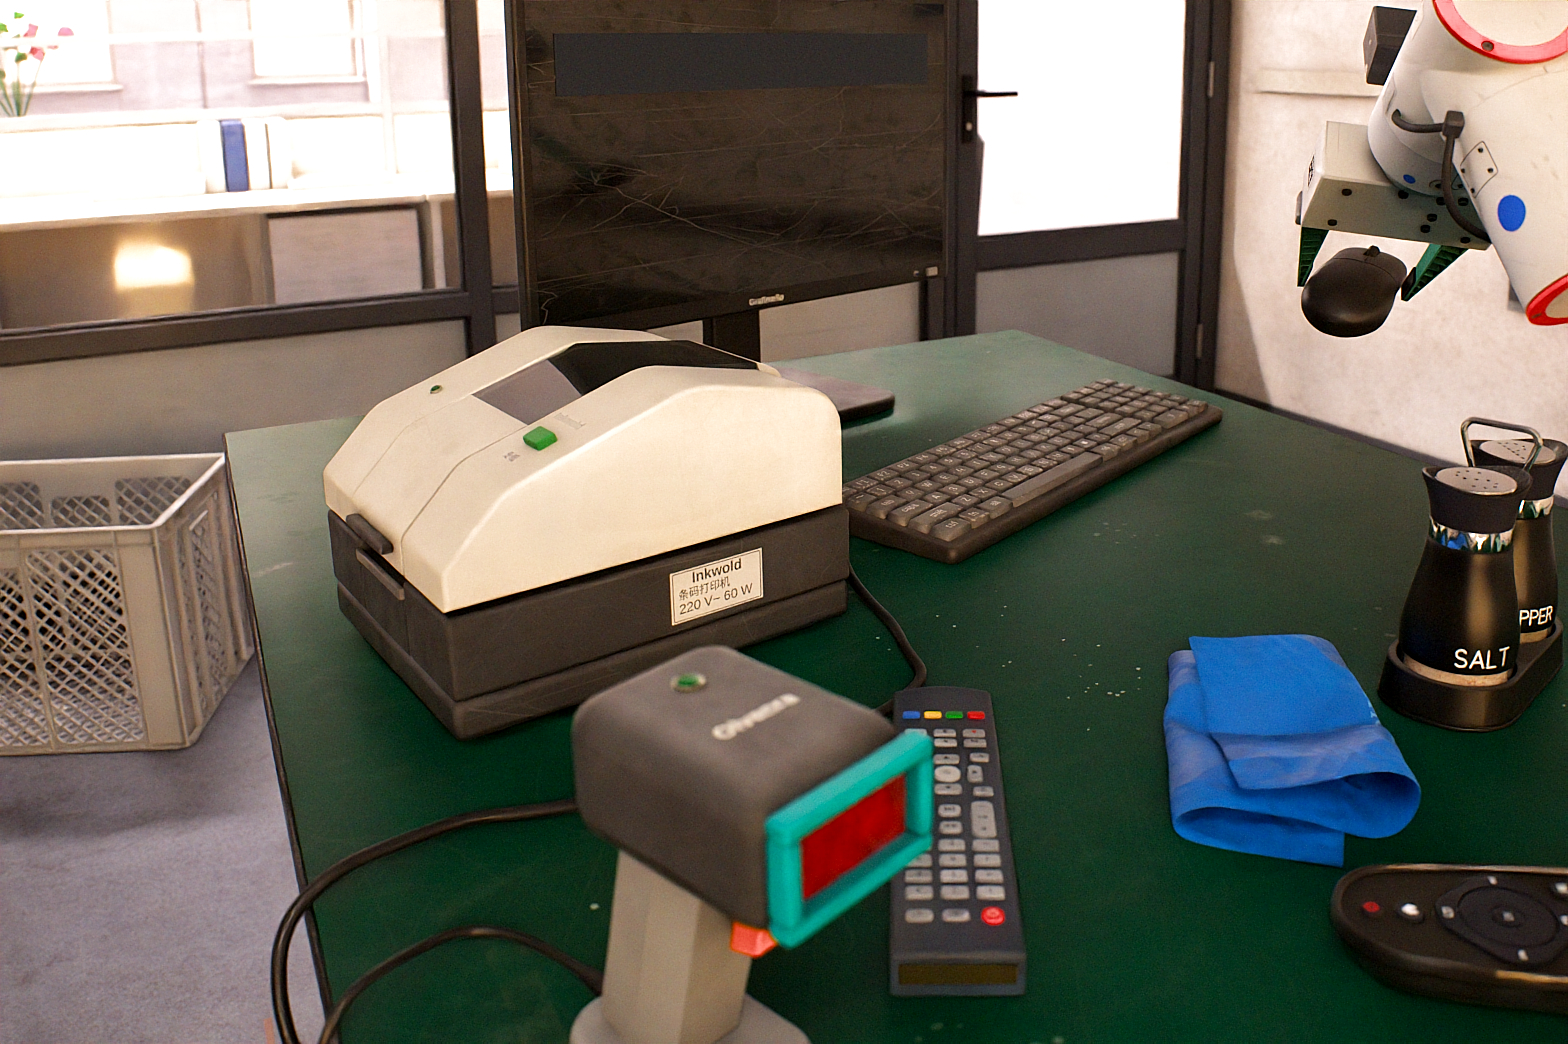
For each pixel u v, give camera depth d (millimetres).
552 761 628
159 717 2070
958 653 745
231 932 1626
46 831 1825
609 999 429
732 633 726
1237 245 3893
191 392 2611
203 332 2575
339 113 3989
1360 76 3402
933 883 498
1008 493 955
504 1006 459
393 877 533
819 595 764
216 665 2259
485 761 626
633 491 670
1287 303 3738
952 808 547
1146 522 949
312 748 634
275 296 3471
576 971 467
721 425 700
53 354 2440
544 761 627
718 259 1177
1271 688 664
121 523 2354
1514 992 437
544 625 648
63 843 1798
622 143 1089
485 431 696
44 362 2454
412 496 673
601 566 664
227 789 1961
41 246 3631
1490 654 646
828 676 718
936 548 875
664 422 676
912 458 1021
